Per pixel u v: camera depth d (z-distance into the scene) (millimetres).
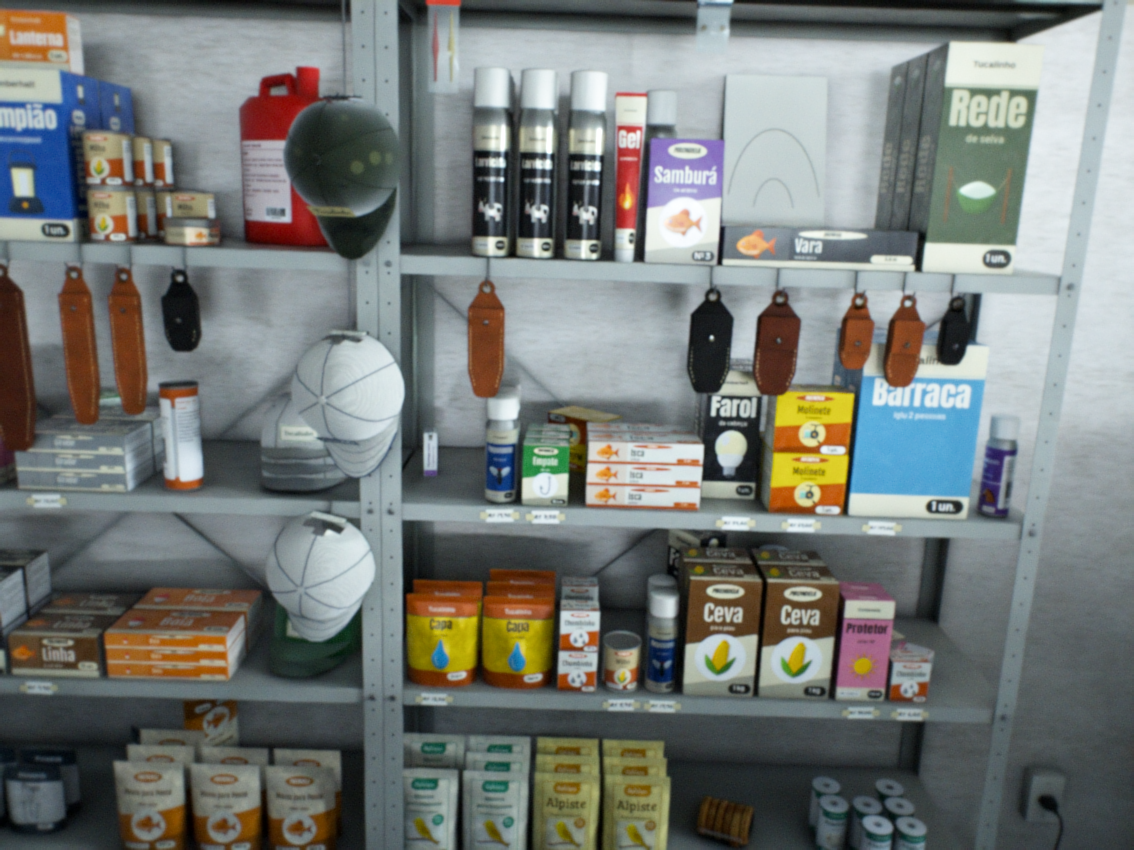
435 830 1815
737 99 1849
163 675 1736
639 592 2109
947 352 1544
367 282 1555
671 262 1563
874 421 1625
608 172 1901
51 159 1527
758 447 1761
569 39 1844
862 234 1553
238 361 1990
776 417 1623
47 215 1547
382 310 1565
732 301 1960
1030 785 2184
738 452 1716
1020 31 1787
